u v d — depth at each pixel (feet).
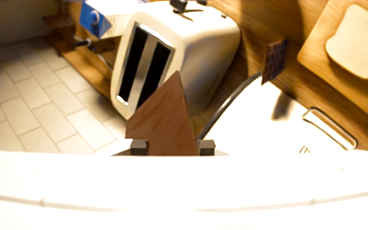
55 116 2.149
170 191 0.239
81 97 2.465
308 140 1.383
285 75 1.600
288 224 0.197
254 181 0.259
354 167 0.281
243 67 1.763
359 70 1.202
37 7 2.734
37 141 1.872
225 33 1.475
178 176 0.270
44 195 0.213
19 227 0.171
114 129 2.312
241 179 0.264
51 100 2.278
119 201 0.218
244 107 1.478
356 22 1.117
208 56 1.410
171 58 1.311
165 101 0.637
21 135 1.848
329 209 0.213
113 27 1.646
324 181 0.253
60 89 2.434
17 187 0.219
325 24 1.263
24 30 2.790
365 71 1.182
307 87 1.537
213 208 0.215
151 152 0.525
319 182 0.251
